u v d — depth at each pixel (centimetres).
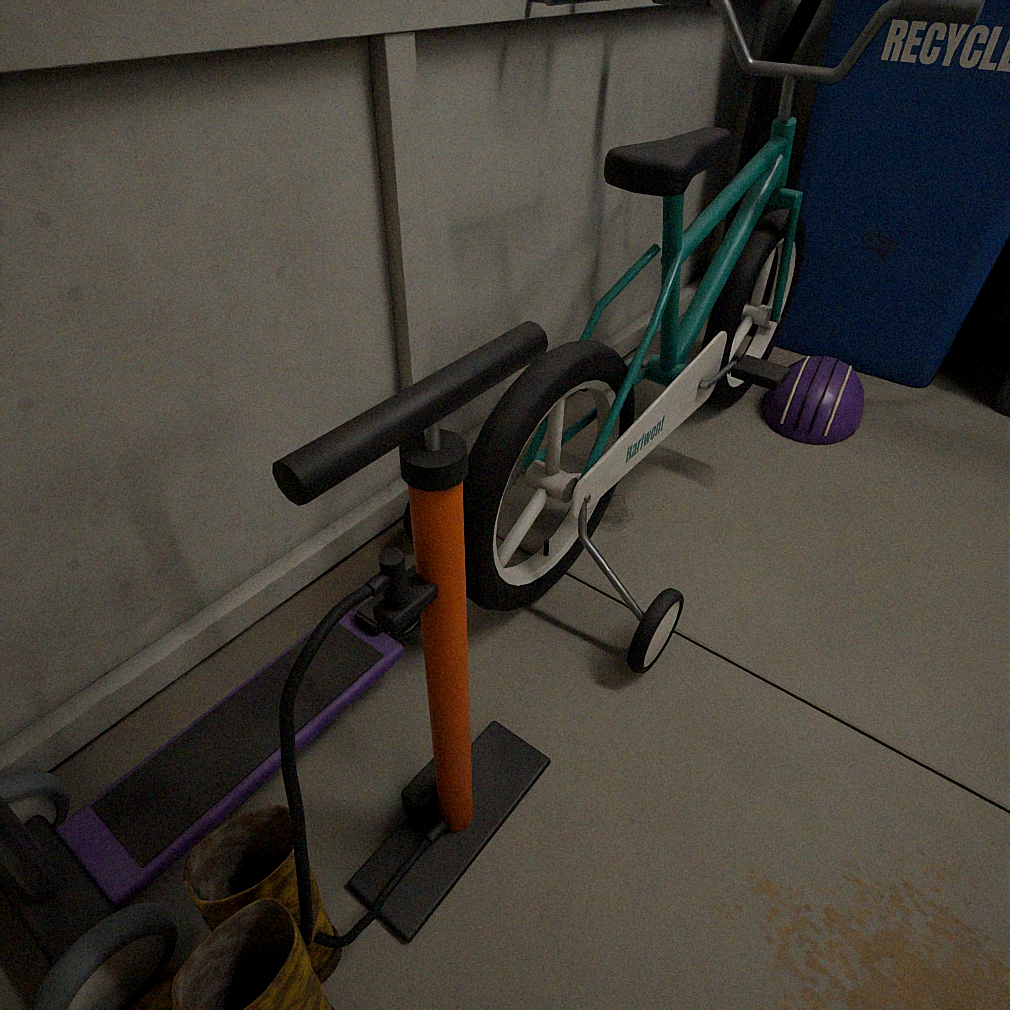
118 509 77.7
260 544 97.5
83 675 82.9
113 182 63.9
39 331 63.9
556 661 95.8
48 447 68.8
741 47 105.3
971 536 117.4
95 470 73.7
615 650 97.4
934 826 78.6
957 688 93.3
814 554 113.4
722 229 182.3
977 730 88.3
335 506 107.1
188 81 65.5
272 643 97.4
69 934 62.3
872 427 143.5
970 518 121.1
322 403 96.1
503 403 78.5
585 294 142.9
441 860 73.7
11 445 66.0
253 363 84.3
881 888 73.4
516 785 80.4
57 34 53.5
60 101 58.1
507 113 102.3
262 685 83.8
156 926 61.7
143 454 77.4
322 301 88.9
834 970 67.4
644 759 84.5
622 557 112.1
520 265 120.4
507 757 83.1
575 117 115.9
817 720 89.1
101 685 83.9
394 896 70.9
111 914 63.7
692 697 91.5
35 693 78.7
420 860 73.7
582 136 119.7
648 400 150.5
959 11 85.8
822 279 155.7
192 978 47.5
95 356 68.9
